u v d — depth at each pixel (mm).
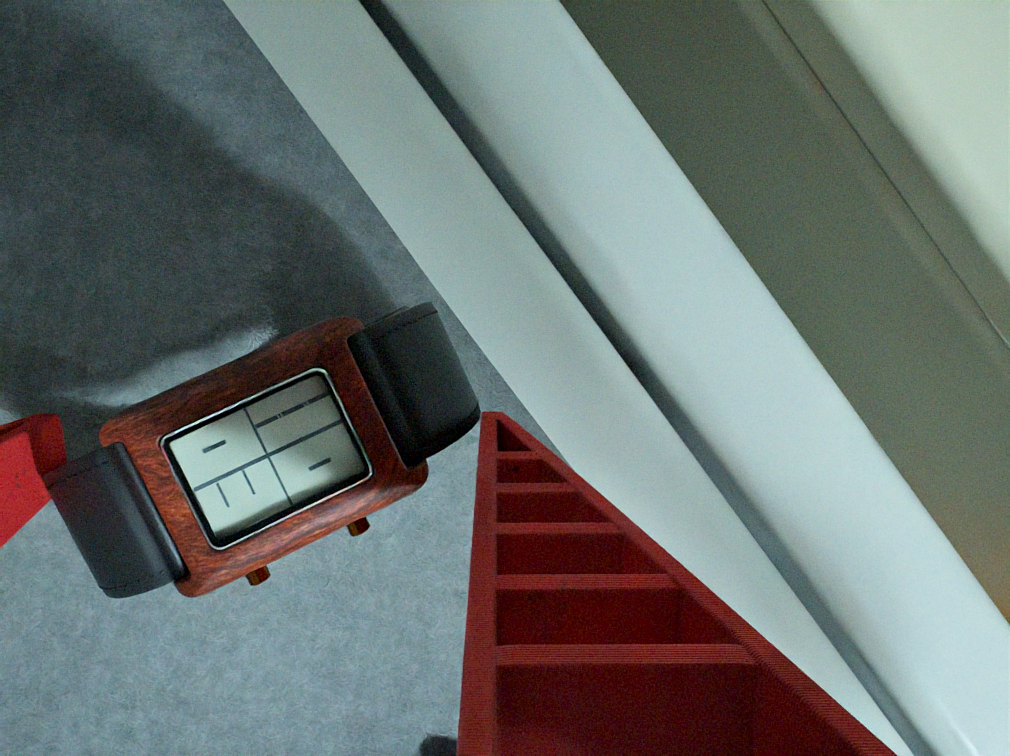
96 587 197
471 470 205
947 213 233
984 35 223
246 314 201
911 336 289
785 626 216
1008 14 223
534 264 212
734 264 217
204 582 148
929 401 307
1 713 194
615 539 113
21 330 196
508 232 211
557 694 83
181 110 200
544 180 213
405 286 204
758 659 83
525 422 207
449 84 215
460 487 205
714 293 216
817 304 333
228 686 200
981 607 223
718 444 219
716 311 216
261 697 201
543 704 84
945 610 221
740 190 327
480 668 81
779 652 84
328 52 206
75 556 197
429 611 204
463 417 165
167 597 199
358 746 202
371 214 204
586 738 85
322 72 206
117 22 198
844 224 280
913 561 220
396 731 203
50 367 196
